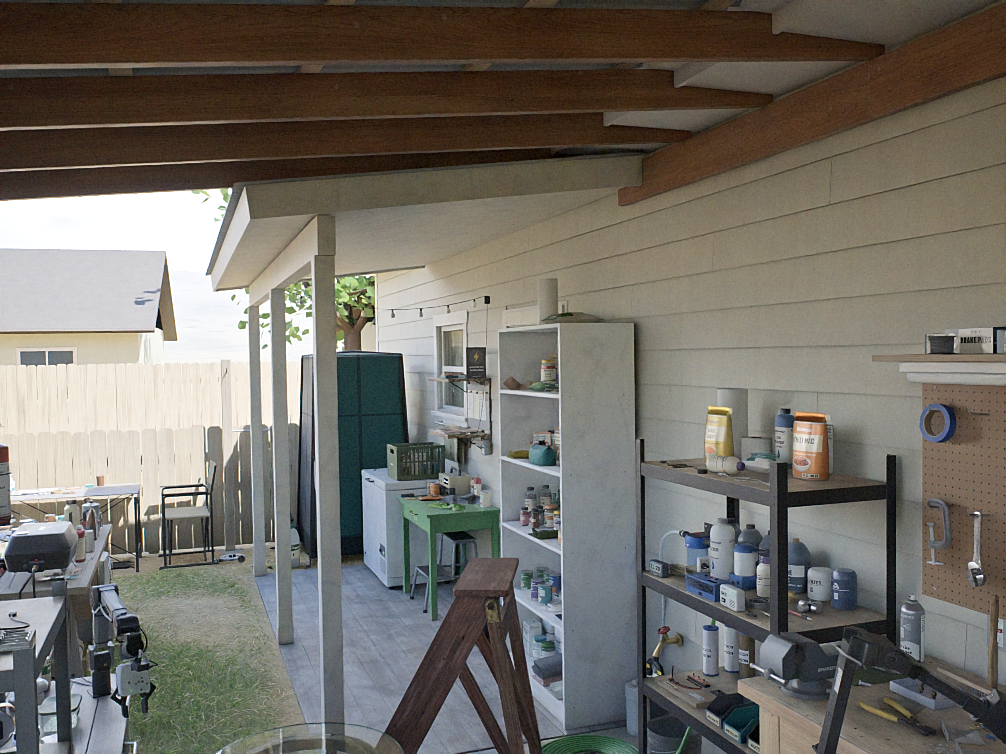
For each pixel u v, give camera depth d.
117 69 2.601
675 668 4.282
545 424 5.305
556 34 2.497
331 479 3.972
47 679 3.401
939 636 2.769
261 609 6.708
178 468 8.661
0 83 2.553
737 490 2.922
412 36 2.362
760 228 3.575
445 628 3.290
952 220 2.678
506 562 3.670
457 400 7.992
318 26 2.280
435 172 3.988
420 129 3.556
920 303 2.812
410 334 8.954
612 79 3.193
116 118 2.657
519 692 3.394
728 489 2.970
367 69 2.953
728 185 3.758
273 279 5.722
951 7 2.564
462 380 6.614
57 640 2.462
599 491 4.462
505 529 5.237
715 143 3.733
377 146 3.500
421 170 3.955
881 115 2.866
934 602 2.779
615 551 4.499
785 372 3.443
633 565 4.535
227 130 3.313
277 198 3.764
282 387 5.798
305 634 6.033
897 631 2.930
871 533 3.028
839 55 2.817
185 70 2.760
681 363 4.158
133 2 2.207
